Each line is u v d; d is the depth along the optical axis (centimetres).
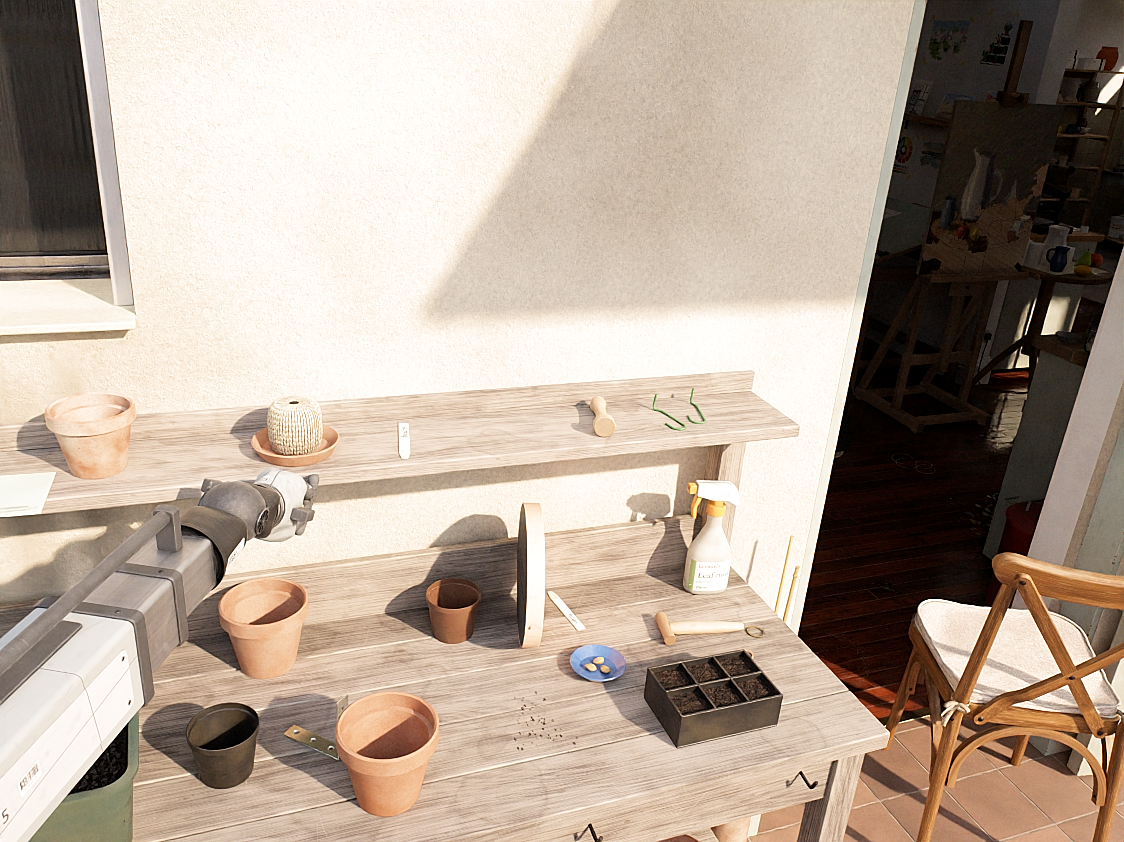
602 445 144.5
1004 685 215.7
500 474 163.0
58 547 140.7
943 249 451.2
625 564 175.5
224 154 127.2
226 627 138.3
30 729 67.6
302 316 139.7
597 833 131.7
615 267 154.8
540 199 145.5
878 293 612.5
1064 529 254.0
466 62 133.5
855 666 295.3
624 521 176.8
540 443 143.4
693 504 166.6
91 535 141.8
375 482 155.1
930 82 553.9
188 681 141.7
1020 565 184.4
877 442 461.6
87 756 74.9
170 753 128.1
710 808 138.4
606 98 142.8
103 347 131.6
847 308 175.2
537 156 142.6
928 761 258.2
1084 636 233.3
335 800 122.5
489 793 125.3
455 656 151.5
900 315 478.8
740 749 136.2
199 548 93.6
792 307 170.7
